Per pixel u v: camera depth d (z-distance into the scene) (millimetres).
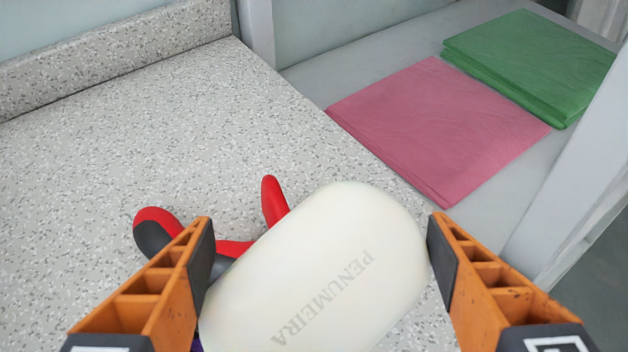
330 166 340
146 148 350
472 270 118
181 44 436
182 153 347
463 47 571
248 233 297
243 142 356
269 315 136
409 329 254
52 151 346
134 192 319
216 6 433
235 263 147
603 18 904
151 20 399
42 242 287
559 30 612
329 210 144
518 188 434
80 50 374
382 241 144
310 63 573
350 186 148
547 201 244
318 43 582
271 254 140
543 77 533
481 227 401
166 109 383
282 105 388
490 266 120
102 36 379
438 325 255
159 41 418
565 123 492
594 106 196
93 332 101
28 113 378
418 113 497
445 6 692
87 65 387
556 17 684
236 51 446
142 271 119
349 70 564
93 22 382
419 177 432
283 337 136
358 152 351
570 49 578
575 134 211
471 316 115
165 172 333
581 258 1327
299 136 362
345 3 565
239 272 140
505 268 119
